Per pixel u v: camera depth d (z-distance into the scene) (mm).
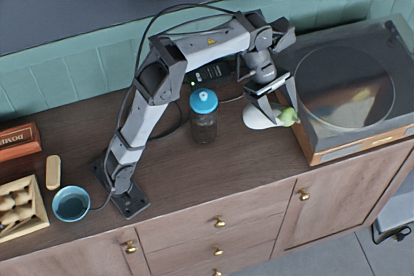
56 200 1340
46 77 1395
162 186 1386
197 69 1533
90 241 1372
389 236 2201
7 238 1300
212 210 1450
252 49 1222
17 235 1307
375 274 2126
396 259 2157
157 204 1360
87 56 1380
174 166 1415
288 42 1249
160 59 1097
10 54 1270
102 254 1498
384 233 2216
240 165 1416
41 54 1304
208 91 1324
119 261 1590
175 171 1408
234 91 1536
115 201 1353
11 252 1293
